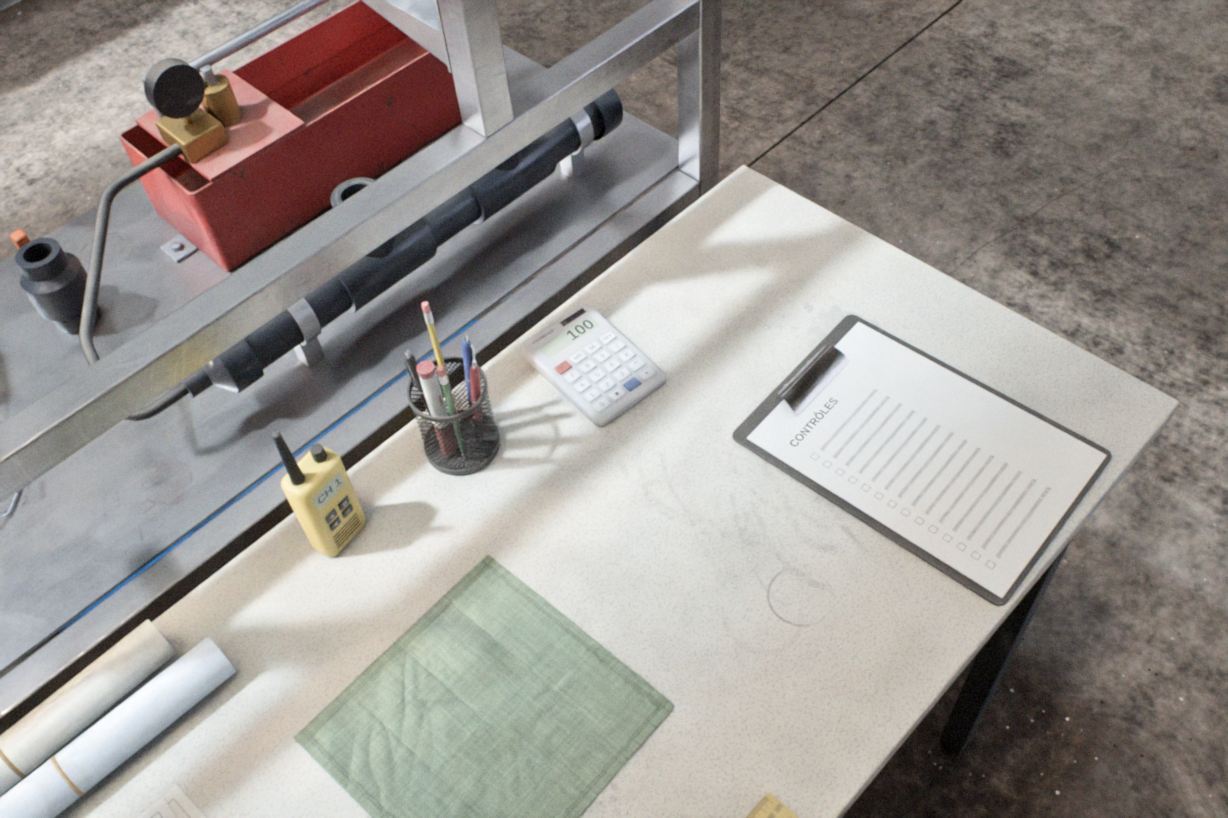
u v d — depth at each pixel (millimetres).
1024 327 1228
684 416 1185
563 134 1383
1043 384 1177
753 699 982
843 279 1294
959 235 2603
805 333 1246
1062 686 1904
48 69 3315
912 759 1844
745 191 1401
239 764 978
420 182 1084
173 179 1323
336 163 1436
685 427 1175
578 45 3196
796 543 1078
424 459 1174
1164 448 2192
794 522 1093
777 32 3166
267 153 1348
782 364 1220
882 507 1091
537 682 1004
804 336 1243
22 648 1089
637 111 2985
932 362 1201
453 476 1157
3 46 3412
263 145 1341
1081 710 1875
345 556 1105
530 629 1038
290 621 1064
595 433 1179
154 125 1382
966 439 1134
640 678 999
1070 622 1976
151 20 3445
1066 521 1071
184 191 1310
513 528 1112
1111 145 2763
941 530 1070
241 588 1091
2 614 1115
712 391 1203
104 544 1159
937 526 1073
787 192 1395
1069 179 2696
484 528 1114
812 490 1114
